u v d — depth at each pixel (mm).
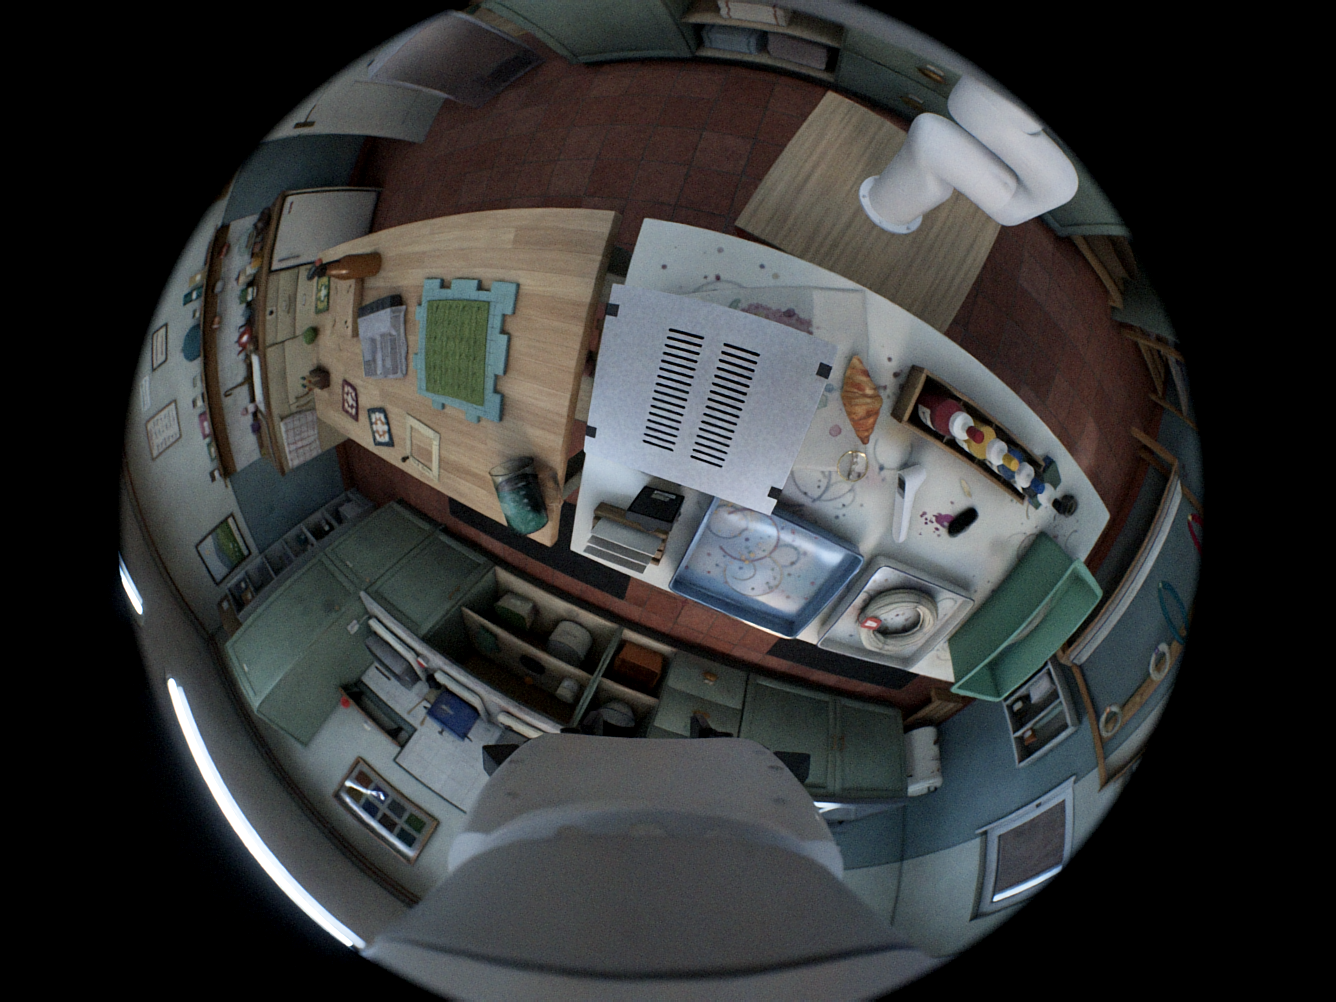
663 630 2087
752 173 809
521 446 651
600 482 664
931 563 541
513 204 1047
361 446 2201
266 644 858
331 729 1100
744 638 1935
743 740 118
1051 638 388
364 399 736
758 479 387
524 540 2033
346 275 427
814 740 1576
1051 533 400
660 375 367
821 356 301
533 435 630
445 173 951
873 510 534
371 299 562
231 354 703
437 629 1589
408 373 643
